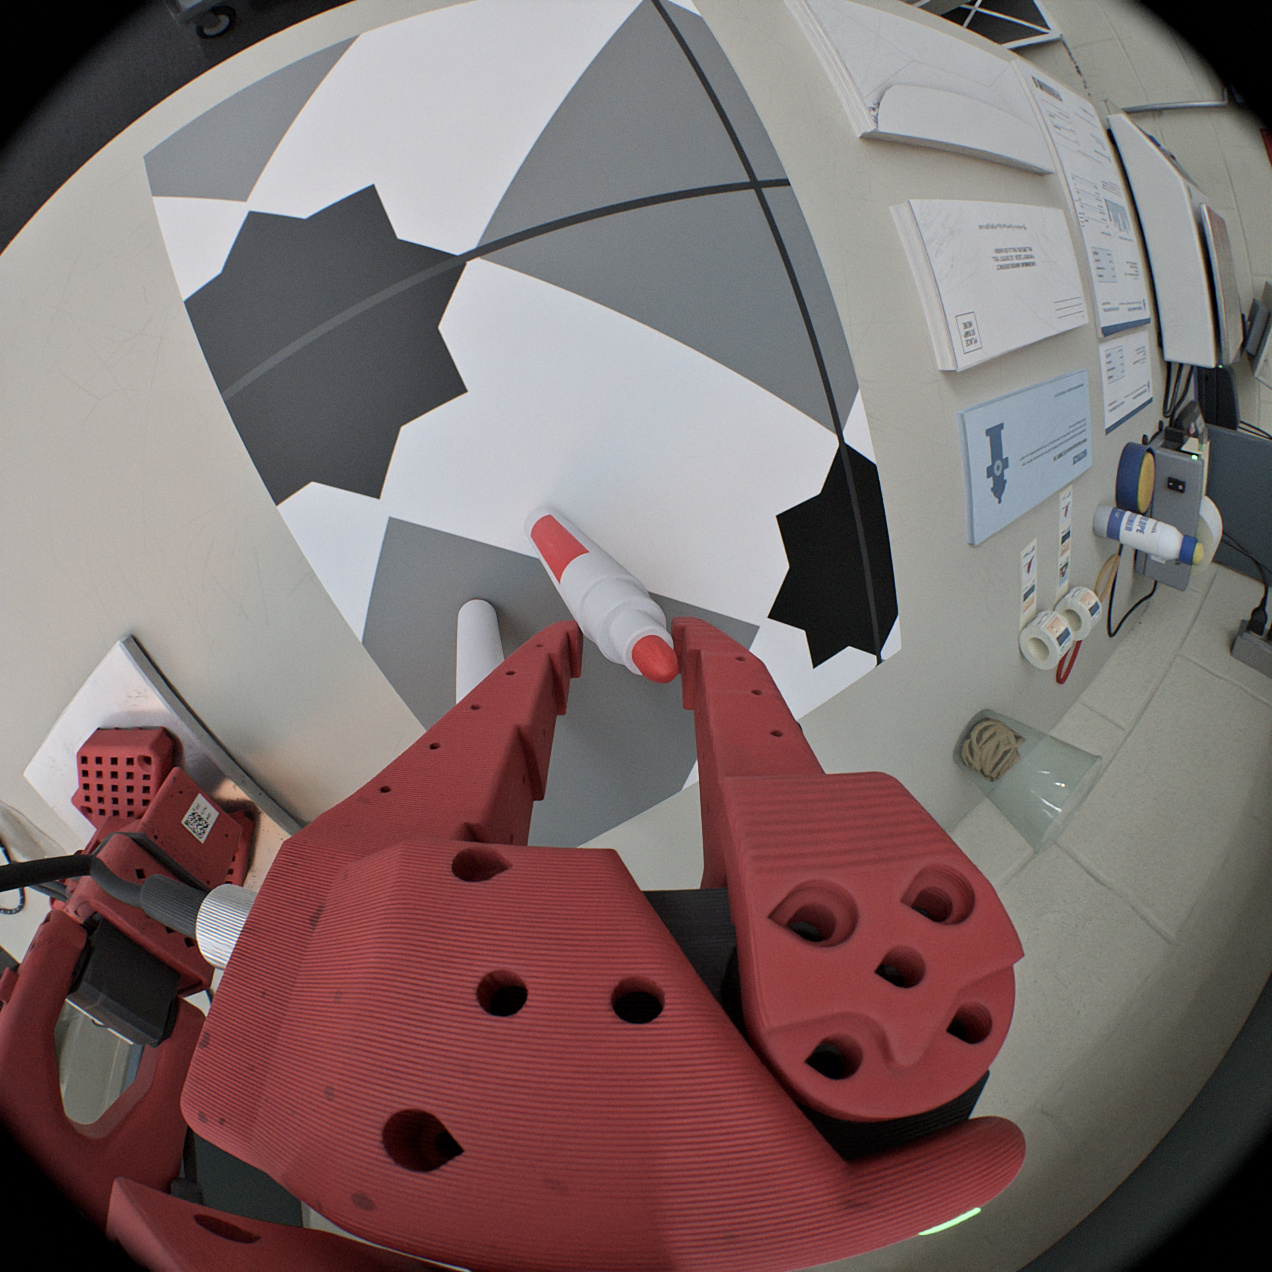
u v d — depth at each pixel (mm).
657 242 154
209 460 130
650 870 290
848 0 99
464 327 147
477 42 89
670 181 143
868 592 259
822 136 147
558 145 125
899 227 177
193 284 98
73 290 69
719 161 144
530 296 150
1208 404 505
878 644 279
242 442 134
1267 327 315
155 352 103
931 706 330
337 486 154
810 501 223
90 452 103
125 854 83
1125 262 235
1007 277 194
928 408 227
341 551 163
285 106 77
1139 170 169
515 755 64
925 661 306
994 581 305
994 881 378
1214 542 307
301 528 154
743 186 151
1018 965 297
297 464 145
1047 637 316
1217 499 428
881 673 292
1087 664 458
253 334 118
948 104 131
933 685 321
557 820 247
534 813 240
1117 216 211
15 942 122
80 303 74
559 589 112
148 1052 57
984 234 178
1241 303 421
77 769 117
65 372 83
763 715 68
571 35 97
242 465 137
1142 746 381
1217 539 312
